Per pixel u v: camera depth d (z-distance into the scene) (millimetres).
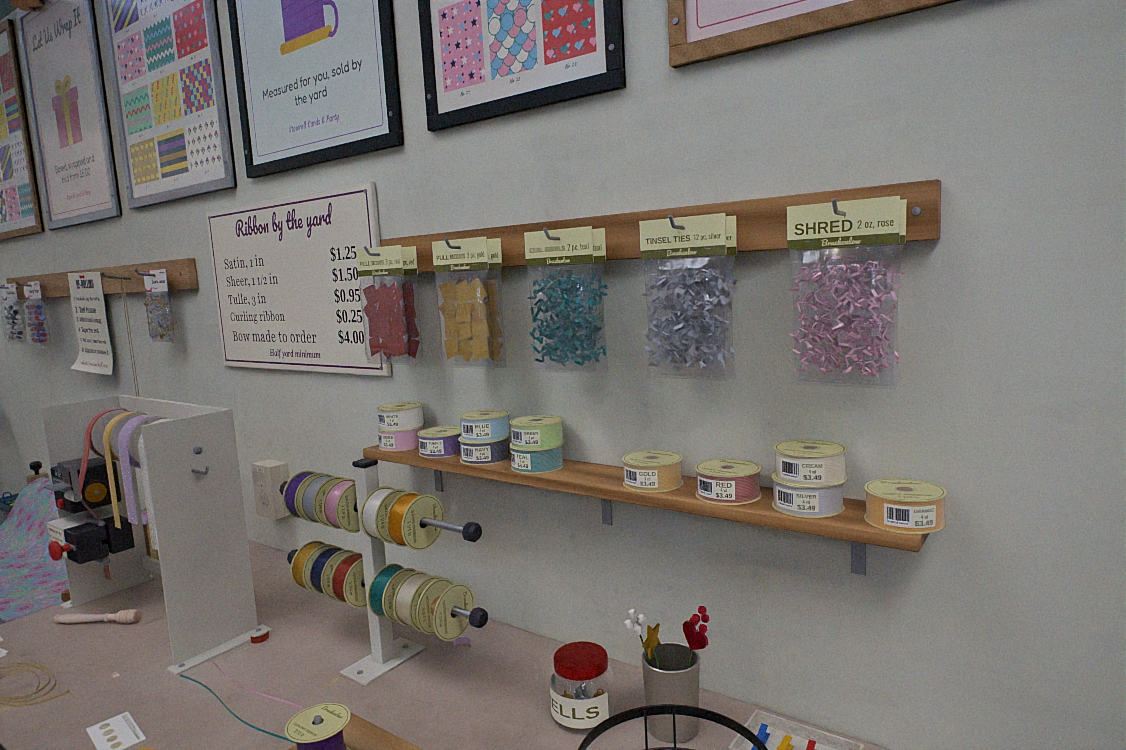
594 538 1062
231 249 1515
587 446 1046
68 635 1236
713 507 830
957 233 729
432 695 999
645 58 905
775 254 842
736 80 841
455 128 1111
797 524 773
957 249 731
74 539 1233
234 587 1184
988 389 732
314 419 1444
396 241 1197
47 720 989
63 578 1692
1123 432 671
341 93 1244
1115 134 645
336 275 1317
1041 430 710
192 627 1130
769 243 824
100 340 1956
